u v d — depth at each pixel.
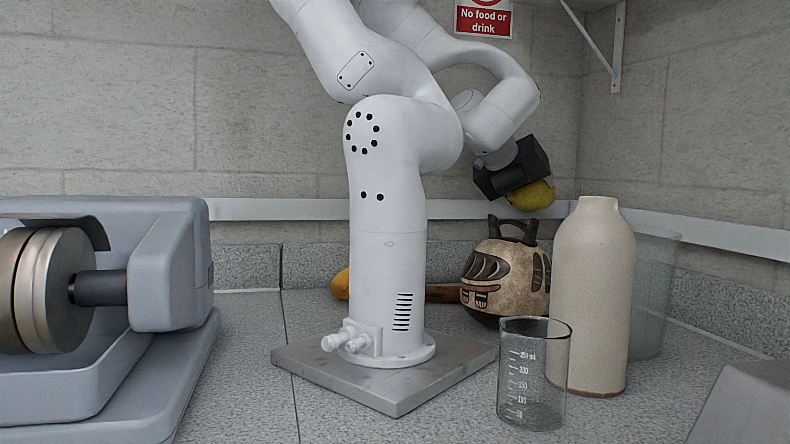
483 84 1.049
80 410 0.398
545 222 1.124
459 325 0.789
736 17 0.740
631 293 0.554
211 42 0.910
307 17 0.615
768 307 0.676
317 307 0.866
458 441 0.461
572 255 0.550
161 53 0.892
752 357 0.682
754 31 0.712
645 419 0.508
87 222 0.512
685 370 0.634
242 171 0.949
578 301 0.548
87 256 0.514
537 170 0.930
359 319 0.595
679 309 0.822
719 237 0.741
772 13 0.687
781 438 0.254
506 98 0.796
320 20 0.607
